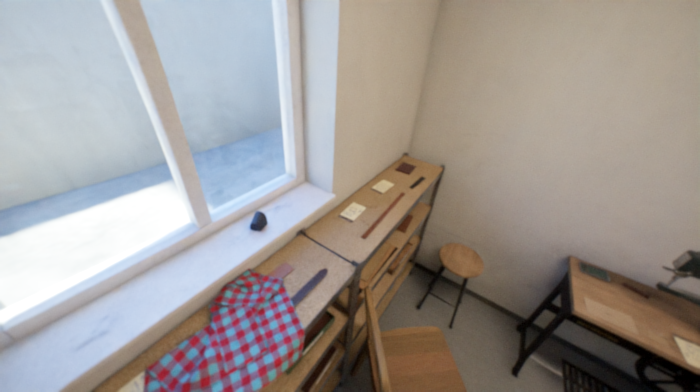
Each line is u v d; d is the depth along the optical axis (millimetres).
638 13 1056
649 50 1078
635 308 1270
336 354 1273
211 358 642
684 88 1073
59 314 649
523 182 1536
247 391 612
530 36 1248
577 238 1502
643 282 1424
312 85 987
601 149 1278
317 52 910
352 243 1053
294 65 948
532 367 1709
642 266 1395
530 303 1851
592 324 1537
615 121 1211
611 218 1375
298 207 1085
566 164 1380
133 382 619
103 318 652
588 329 1560
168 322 709
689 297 1124
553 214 1518
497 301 2005
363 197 1336
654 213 1277
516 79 1346
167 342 693
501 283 1916
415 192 1413
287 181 1172
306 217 1043
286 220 1010
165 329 710
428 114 1690
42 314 623
